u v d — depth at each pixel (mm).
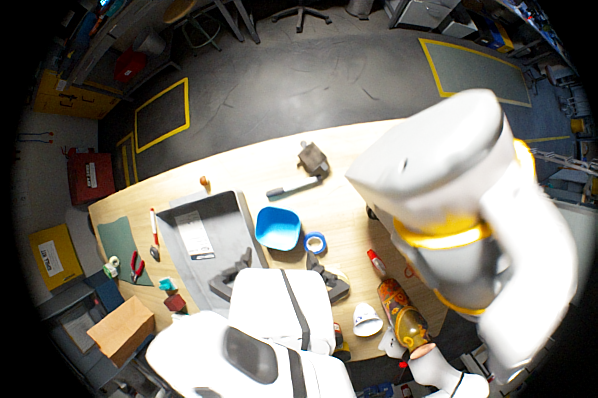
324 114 1179
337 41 1082
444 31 905
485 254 72
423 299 419
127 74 917
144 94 1220
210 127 1236
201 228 417
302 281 166
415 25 932
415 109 1123
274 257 420
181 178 407
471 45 932
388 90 1119
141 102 1234
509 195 52
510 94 951
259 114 1204
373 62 1092
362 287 420
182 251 432
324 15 966
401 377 1625
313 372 56
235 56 1141
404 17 826
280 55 1127
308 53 1113
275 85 1166
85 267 855
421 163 88
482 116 61
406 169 99
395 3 791
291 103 1181
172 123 1245
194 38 1116
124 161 1339
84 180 887
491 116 58
